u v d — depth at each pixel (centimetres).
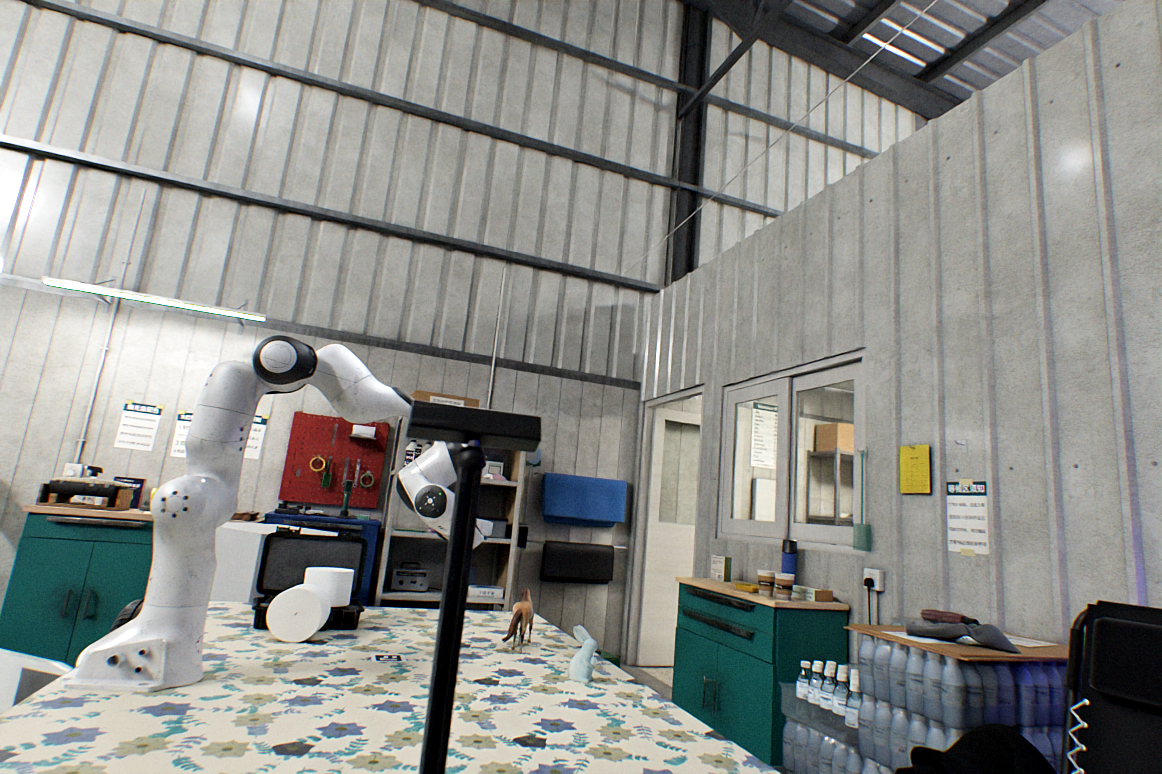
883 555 283.3
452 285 518.1
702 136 637.3
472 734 109.1
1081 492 211.7
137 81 458.9
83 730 96.0
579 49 589.5
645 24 631.0
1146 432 197.1
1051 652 181.1
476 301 525.8
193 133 466.7
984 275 256.4
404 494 141.8
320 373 138.4
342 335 473.5
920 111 746.0
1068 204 230.8
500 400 508.8
